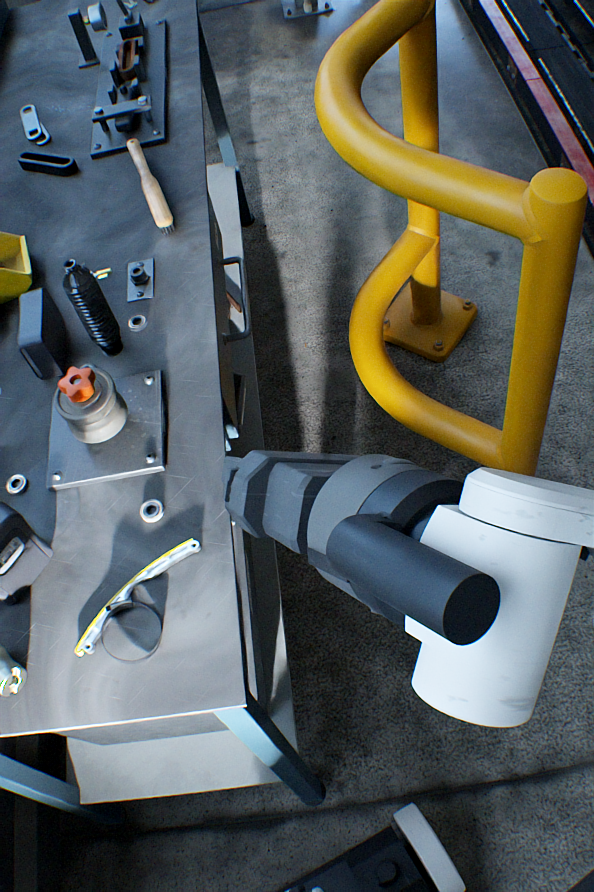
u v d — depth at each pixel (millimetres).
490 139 2730
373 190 2665
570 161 2429
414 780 1668
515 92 2815
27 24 1898
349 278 2461
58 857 1662
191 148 1477
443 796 1640
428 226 1955
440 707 388
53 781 1402
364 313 1847
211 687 925
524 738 1678
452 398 2171
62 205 1446
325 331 2362
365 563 392
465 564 362
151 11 1817
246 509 524
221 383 1199
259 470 522
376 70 3057
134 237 1362
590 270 2343
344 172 2737
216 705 912
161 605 990
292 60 3182
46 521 1080
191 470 1089
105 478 1093
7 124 1639
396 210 2596
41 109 1648
